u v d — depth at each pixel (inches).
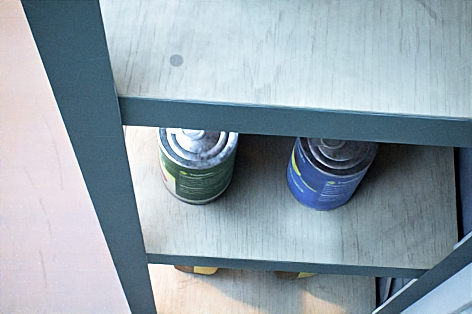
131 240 30.52
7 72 75.70
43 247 70.42
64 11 15.14
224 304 48.10
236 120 19.85
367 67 19.48
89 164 22.90
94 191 25.17
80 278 69.73
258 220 33.59
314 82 19.26
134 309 44.19
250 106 19.06
